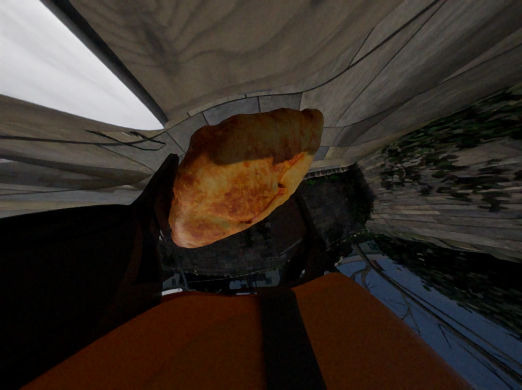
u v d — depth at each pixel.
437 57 1.010
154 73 0.139
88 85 0.143
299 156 0.062
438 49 0.967
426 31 0.852
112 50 0.134
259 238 3.145
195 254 3.210
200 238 0.067
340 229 2.808
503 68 1.362
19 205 1.862
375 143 1.871
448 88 1.320
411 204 2.003
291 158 0.060
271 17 0.125
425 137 1.802
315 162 2.428
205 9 0.117
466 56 1.106
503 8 0.952
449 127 1.724
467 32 0.966
